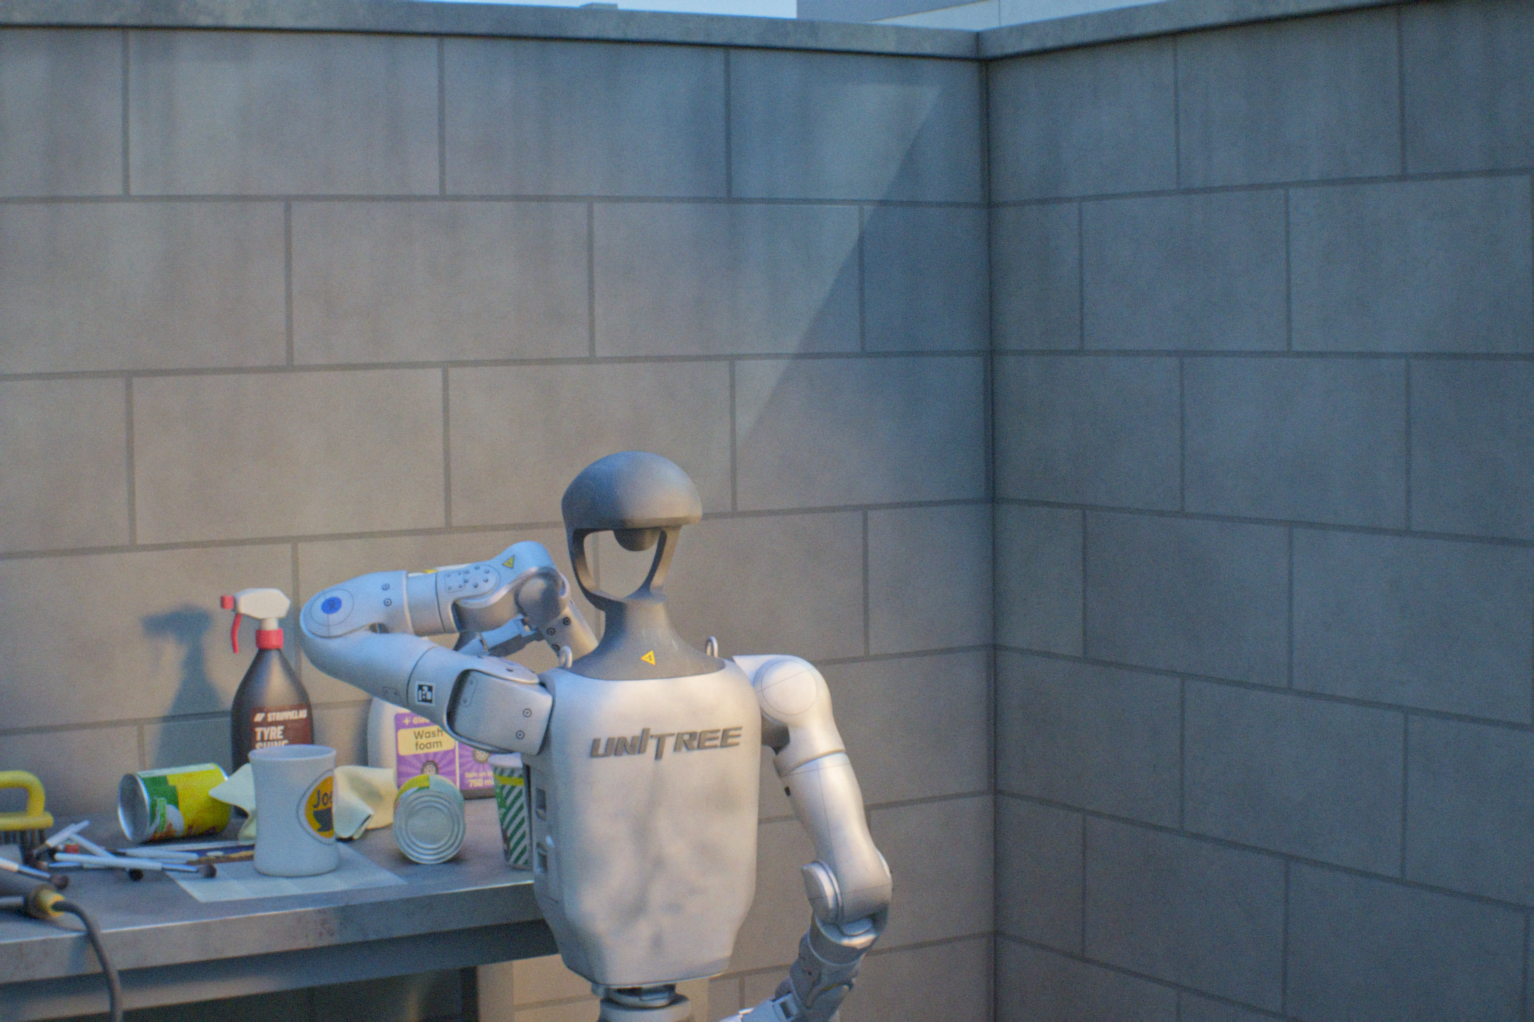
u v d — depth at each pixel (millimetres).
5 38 2892
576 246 3277
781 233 3426
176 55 2998
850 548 3507
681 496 2404
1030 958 3596
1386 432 2956
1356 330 2989
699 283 3369
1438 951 2915
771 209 3417
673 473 2414
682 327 3360
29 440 2937
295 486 3107
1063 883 3525
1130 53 3311
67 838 2715
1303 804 3107
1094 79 3378
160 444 3018
